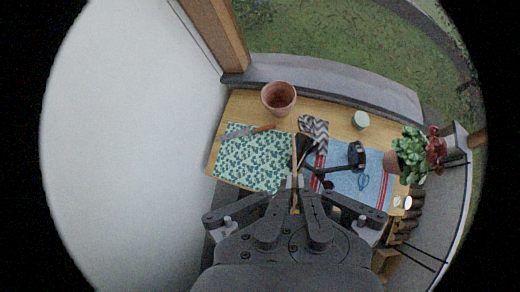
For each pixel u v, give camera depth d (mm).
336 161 551
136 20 163
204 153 726
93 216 131
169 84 402
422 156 250
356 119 532
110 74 172
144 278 238
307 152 515
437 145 179
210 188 845
